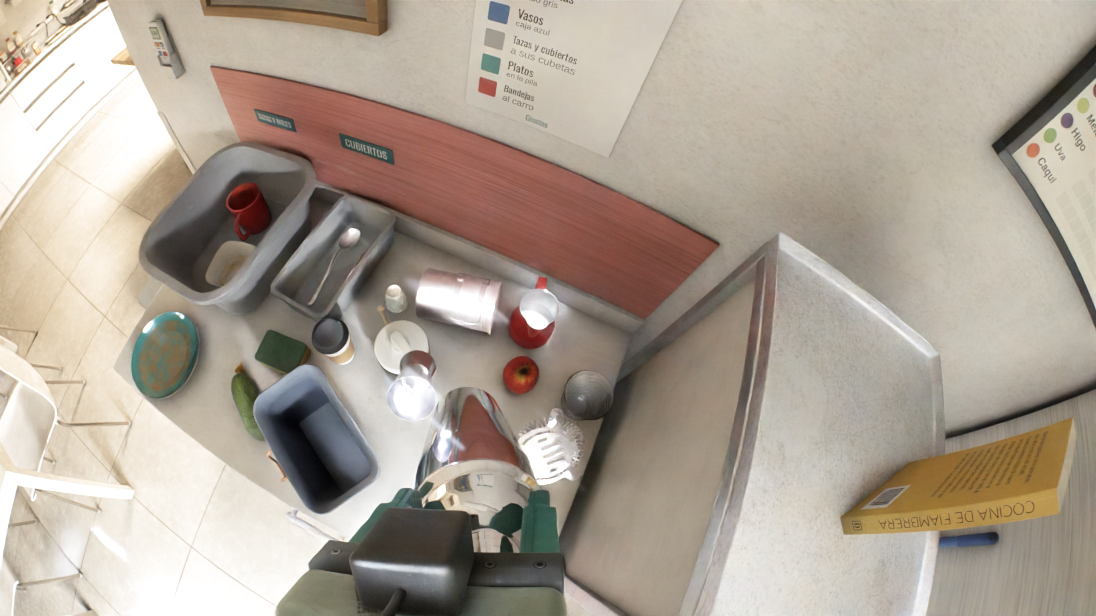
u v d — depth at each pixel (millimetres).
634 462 594
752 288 461
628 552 461
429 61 438
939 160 279
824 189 395
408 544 107
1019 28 112
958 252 348
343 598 102
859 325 419
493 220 693
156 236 558
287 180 712
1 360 517
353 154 648
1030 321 335
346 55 453
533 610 104
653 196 525
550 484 697
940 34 177
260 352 634
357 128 583
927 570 306
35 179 1349
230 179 695
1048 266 259
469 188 638
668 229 561
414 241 819
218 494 1235
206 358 630
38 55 813
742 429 336
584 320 832
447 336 759
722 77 339
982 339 423
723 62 324
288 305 709
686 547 351
